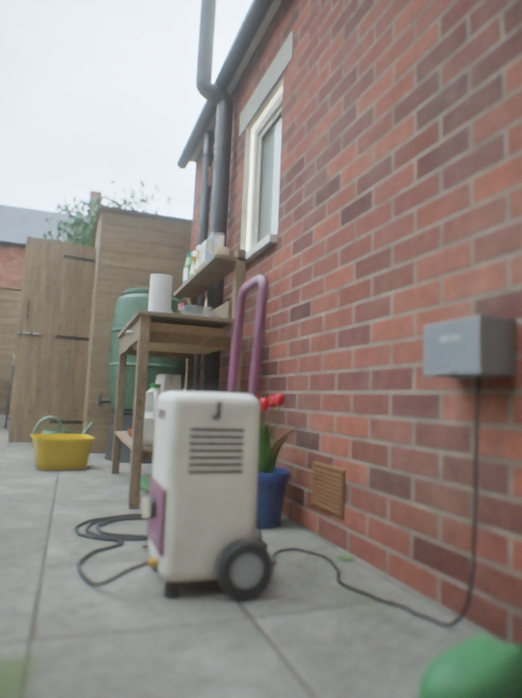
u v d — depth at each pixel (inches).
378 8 68.66
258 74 118.33
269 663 37.15
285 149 98.08
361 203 69.36
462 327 43.74
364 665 37.32
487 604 43.65
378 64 67.68
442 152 54.01
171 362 149.49
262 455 79.02
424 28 58.46
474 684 29.56
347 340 70.22
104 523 74.32
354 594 51.68
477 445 43.71
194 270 119.49
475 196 48.92
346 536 66.49
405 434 56.50
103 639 39.71
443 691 29.62
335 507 68.87
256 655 38.27
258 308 54.52
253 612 46.37
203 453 50.15
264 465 79.22
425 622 45.21
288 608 47.58
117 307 152.73
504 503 42.90
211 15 132.44
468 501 46.81
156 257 177.19
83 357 192.84
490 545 43.93
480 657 31.26
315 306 80.50
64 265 191.69
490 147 47.46
